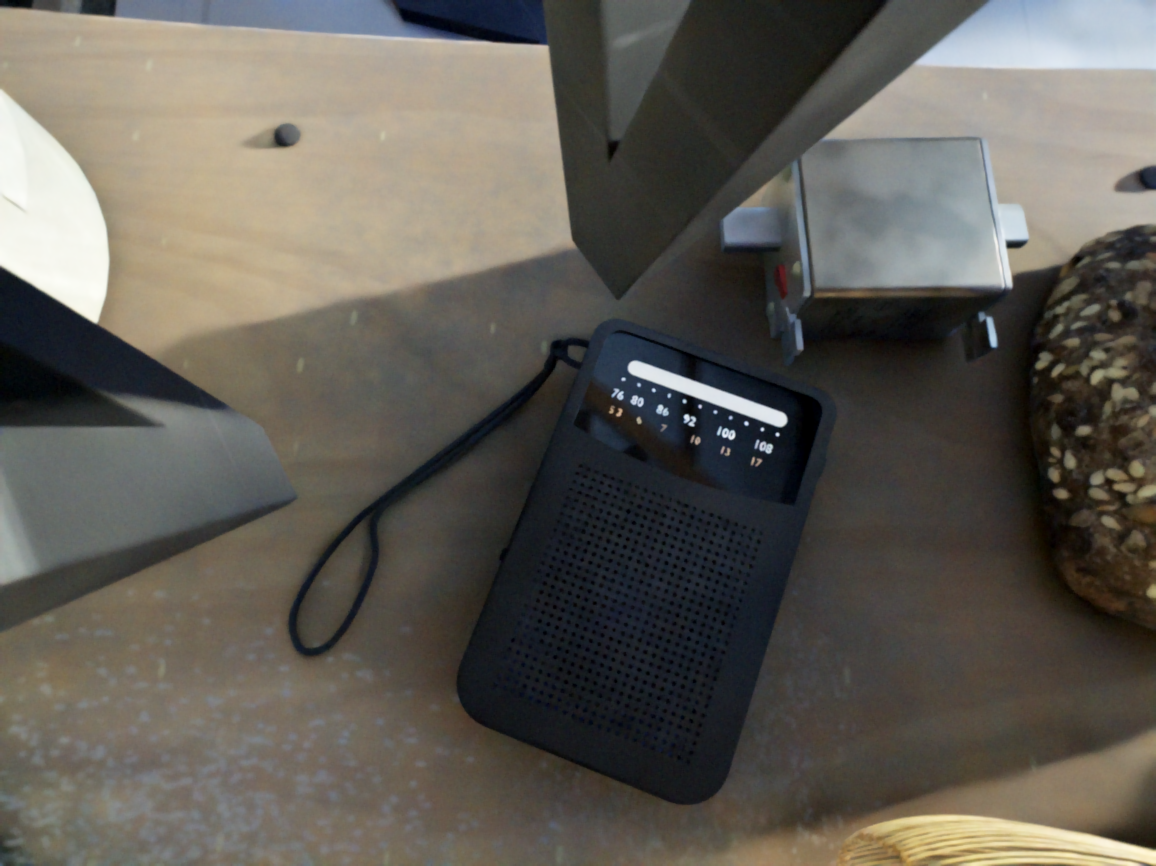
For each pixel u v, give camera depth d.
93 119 0.209
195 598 0.175
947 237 0.167
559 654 0.149
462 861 0.160
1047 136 0.208
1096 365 0.164
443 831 0.162
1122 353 0.162
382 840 0.161
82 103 0.210
